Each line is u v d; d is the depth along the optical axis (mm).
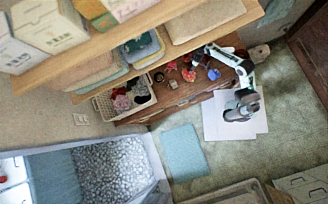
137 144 2111
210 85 1219
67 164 2148
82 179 2211
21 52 534
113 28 558
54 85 693
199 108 2003
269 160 1786
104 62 664
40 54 573
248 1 765
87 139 981
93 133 1055
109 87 862
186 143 1973
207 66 999
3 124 598
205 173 1892
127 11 520
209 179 1887
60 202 1861
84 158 2241
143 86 1260
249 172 1812
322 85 1765
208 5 780
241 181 1818
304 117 1765
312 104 1764
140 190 2035
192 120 2004
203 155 1918
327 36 1810
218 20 760
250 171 1811
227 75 1203
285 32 1800
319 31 1832
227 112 1076
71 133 883
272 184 1754
